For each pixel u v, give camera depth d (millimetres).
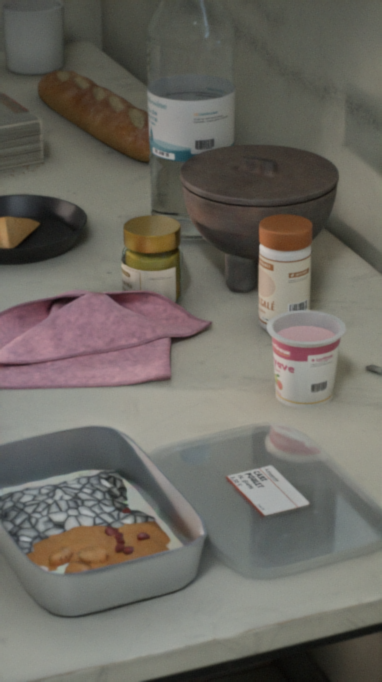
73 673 1124
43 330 1539
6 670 1124
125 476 1324
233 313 1614
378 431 1410
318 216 1599
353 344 1554
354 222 1800
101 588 1166
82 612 1175
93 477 1313
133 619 1177
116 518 1265
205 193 1581
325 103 1808
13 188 1908
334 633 1195
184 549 1176
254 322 1596
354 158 1770
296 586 1211
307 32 1814
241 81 2012
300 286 1547
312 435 1405
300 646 1238
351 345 1552
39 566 1218
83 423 1426
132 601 1189
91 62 2333
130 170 1955
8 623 1173
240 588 1210
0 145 1946
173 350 1546
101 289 1664
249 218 1574
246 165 1627
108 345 1531
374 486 1332
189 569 1197
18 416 1438
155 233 1587
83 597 1165
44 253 1715
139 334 1543
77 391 1477
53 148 2024
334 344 1424
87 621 1175
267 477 1327
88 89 2074
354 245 1812
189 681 2241
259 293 1567
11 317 1577
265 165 1616
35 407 1452
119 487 1307
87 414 1440
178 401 1460
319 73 1807
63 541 1238
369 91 1706
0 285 1675
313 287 1665
